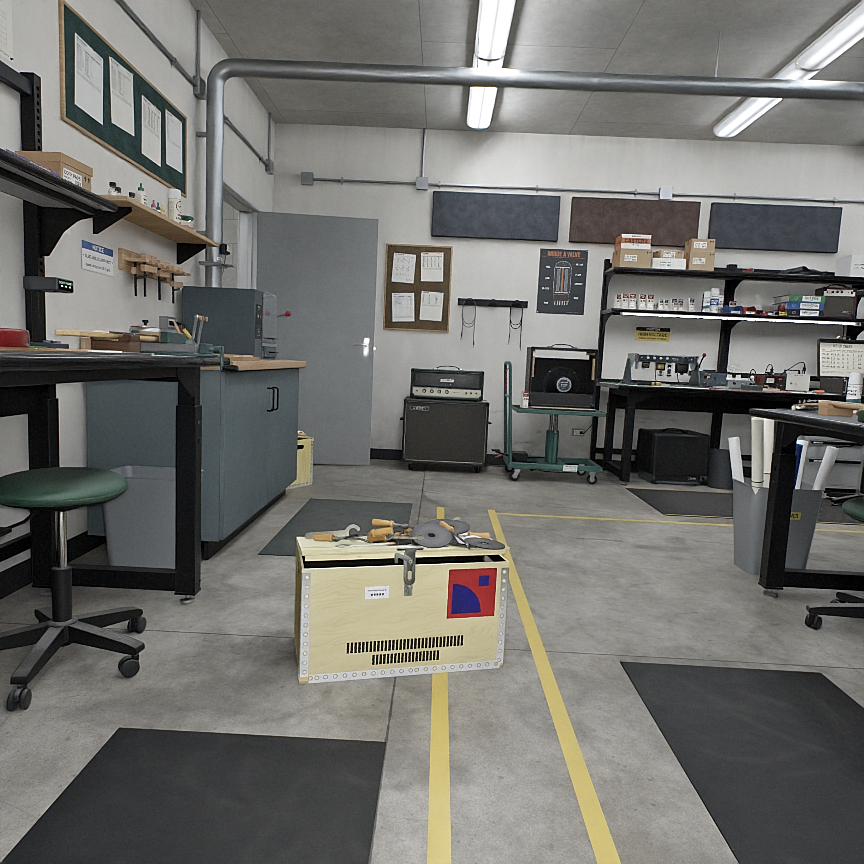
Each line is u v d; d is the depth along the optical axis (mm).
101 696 1711
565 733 1637
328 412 5410
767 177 5558
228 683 1807
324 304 5309
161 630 2125
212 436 2783
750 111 4714
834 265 5625
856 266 5313
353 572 1822
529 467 5110
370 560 2139
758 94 3789
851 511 2278
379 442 5875
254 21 3897
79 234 2708
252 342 3708
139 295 3265
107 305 2959
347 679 1854
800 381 5383
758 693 1883
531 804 1369
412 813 1325
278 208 5671
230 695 1745
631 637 2242
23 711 1627
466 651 1938
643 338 5723
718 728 1688
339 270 5288
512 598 2560
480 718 1688
